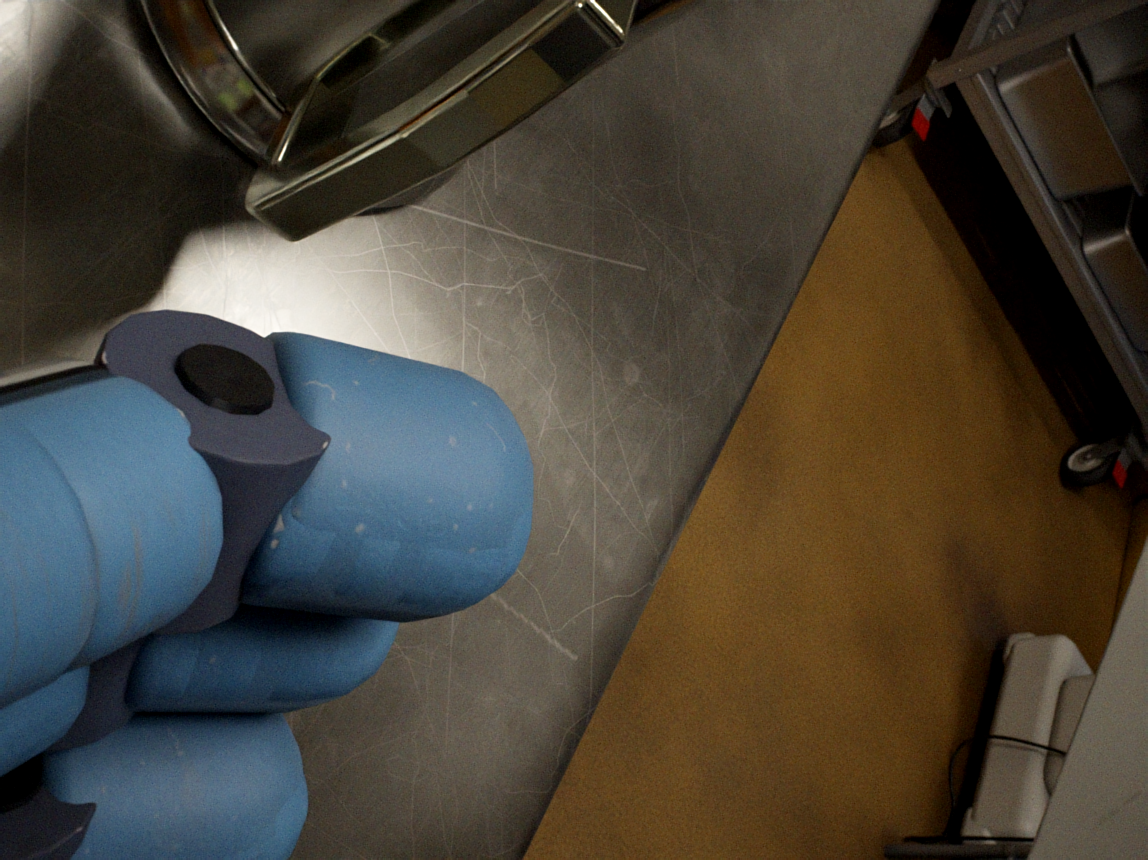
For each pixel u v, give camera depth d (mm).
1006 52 2232
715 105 465
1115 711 317
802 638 1942
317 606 70
